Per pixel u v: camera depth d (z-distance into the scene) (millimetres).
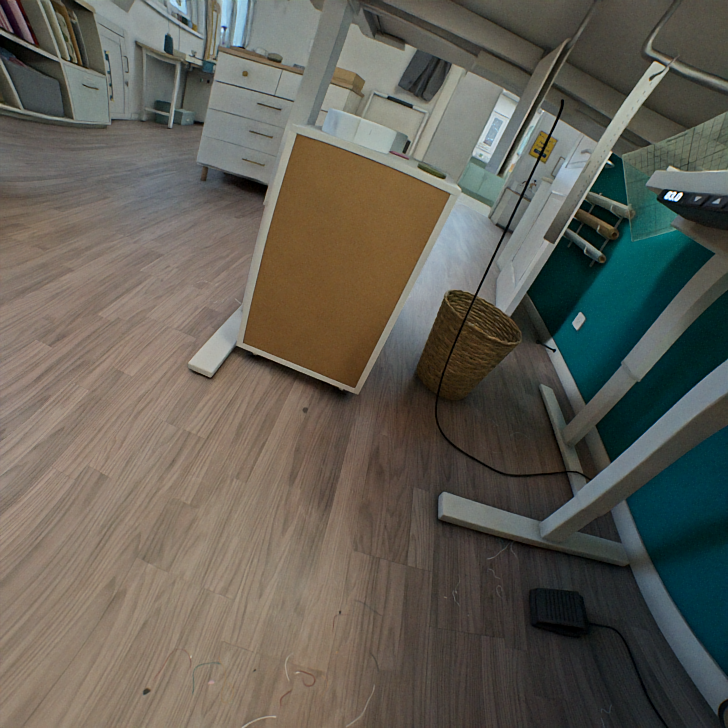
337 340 894
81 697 379
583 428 1174
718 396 513
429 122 2039
